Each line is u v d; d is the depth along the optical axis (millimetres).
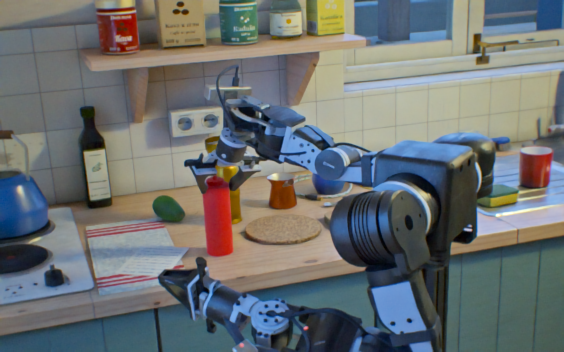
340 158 1371
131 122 2016
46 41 1890
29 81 1906
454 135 1313
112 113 1993
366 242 1028
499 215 1822
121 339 1541
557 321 1885
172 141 2065
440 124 2302
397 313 1051
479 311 1801
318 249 1677
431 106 2274
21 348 1482
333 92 2165
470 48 2406
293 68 2044
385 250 1022
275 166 2180
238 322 1149
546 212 1831
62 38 1899
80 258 1664
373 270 1061
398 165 1139
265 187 2088
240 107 1481
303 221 1811
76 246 1729
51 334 1492
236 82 1542
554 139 2410
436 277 1201
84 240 1779
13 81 1895
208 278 1151
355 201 1059
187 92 2037
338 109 2185
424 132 2294
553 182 2045
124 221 1886
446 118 2302
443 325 1267
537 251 1798
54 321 1471
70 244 1742
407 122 2266
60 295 1514
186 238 1766
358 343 1094
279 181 1900
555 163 2179
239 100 1486
